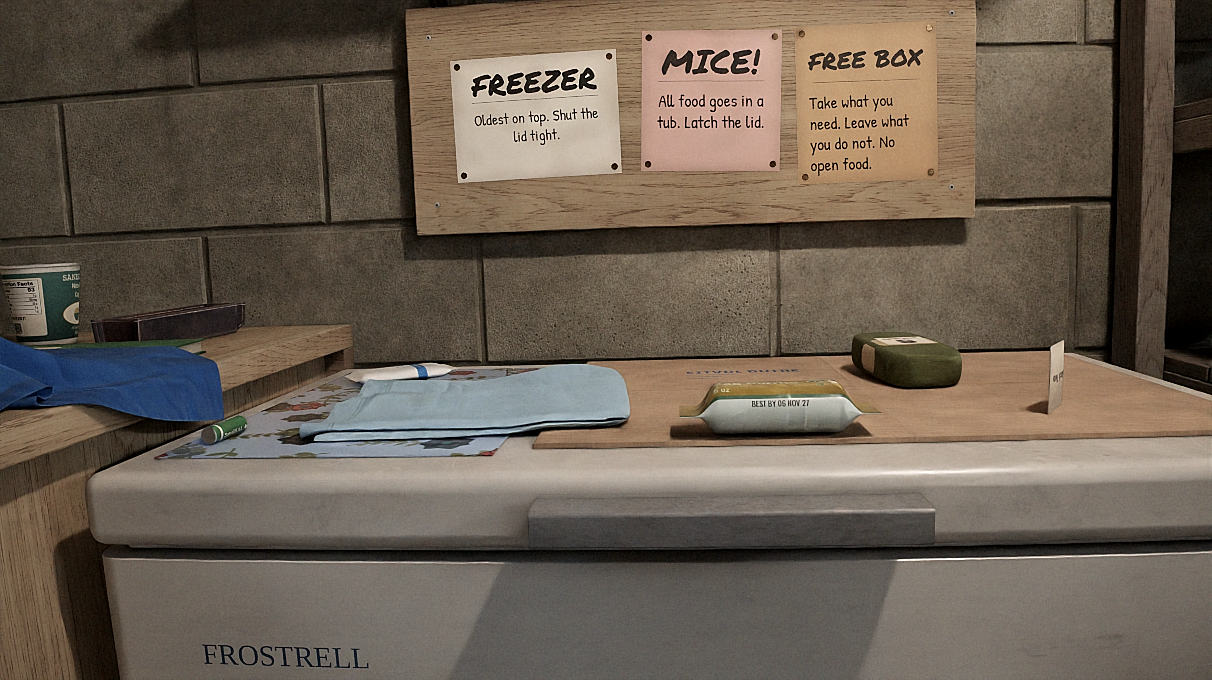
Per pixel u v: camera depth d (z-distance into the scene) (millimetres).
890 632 586
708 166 1115
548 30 1107
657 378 932
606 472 590
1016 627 578
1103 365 940
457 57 1121
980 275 1140
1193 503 553
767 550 605
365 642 617
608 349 1191
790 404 632
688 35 1094
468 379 991
